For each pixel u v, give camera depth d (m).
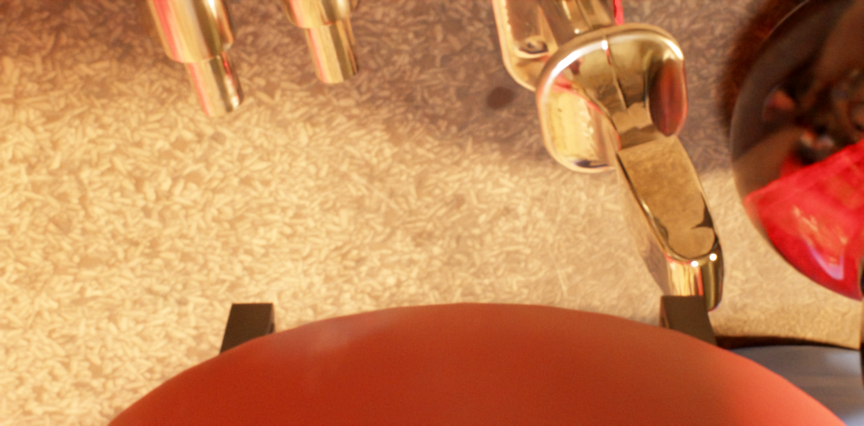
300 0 0.253
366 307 0.351
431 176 0.332
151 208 0.322
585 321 0.135
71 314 0.335
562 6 0.287
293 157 0.322
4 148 0.306
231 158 0.319
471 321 0.133
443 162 0.331
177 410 0.131
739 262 0.367
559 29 0.285
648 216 0.250
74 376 0.346
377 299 0.351
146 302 0.337
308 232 0.335
